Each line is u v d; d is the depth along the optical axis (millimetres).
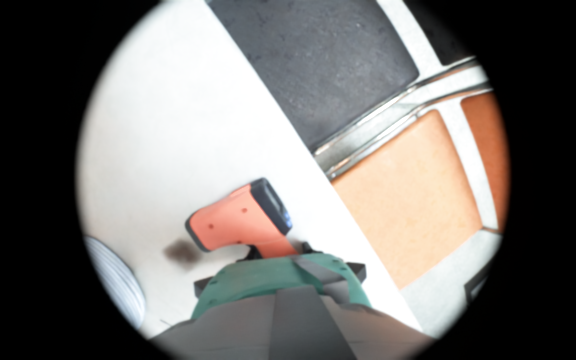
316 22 425
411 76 457
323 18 424
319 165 970
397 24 844
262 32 426
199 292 139
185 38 187
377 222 532
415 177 511
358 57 445
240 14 414
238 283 104
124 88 193
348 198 515
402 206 526
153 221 226
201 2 181
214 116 205
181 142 209
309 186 225
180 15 181
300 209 230
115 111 198
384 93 464
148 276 242
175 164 214
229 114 205
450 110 937
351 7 419
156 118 202
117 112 198
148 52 187
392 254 556
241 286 99
